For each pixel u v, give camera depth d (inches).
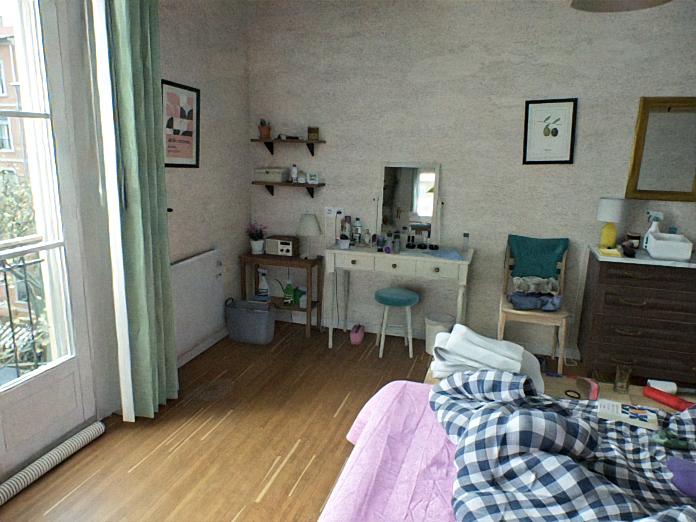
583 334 136.80
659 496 54.71
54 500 85.09
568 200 138.81
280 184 154.34
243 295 161.33
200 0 130.24
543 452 53.34
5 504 83.89
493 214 145.24
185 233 133.16
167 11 118.44
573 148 134.88
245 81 155.83
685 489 54.95
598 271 125.15
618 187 134.64
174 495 86.97
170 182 125.25
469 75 139.19
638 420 67.94
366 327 163.69
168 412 113.15
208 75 136.67
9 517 81.08
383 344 144.17
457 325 86.98
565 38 130.78
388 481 58.51
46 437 95.89
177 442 102.10
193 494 87.33
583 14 128.52
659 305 122.04
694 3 121.57
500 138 140.37
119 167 96.01
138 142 96.32
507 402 61.54
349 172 154.67
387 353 147.68
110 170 94.24
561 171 137.76
